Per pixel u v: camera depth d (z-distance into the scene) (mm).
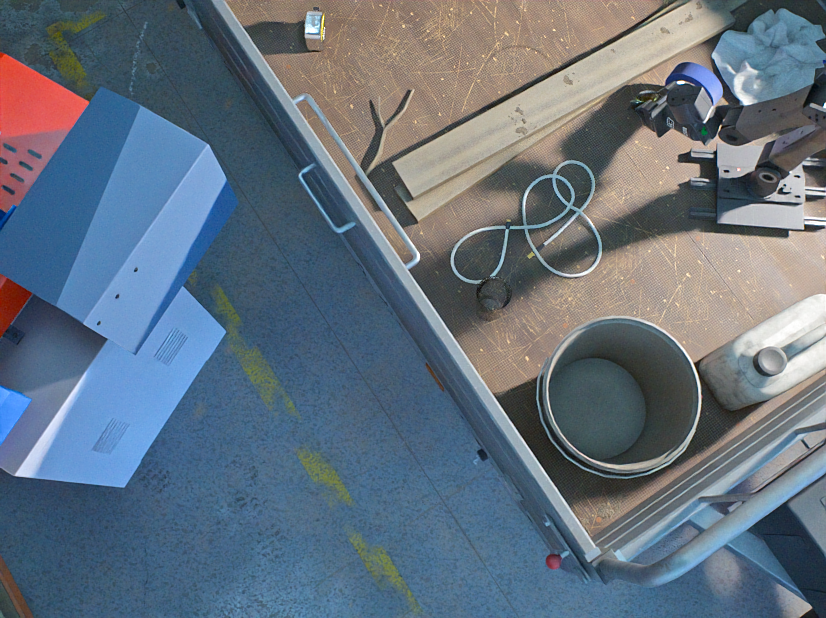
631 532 1539
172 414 2376
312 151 1620
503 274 1899
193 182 1535
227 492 2329
